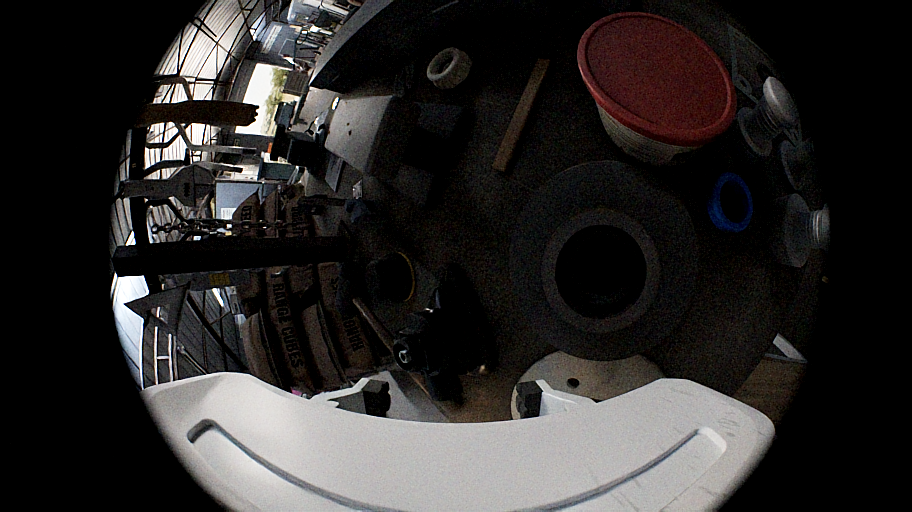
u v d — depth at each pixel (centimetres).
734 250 9.6
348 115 22.5
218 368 242.0
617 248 16.9
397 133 19.1
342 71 38.1
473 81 24.8
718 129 5.6
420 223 31.1
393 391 187.8
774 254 5.6
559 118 19.1
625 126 10.3
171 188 9.1
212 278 26.2
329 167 53.2
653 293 8.5
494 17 19.5
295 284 78.2
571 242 12.4
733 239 9.7
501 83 22.5
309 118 399.6
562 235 11.3
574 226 10.9
